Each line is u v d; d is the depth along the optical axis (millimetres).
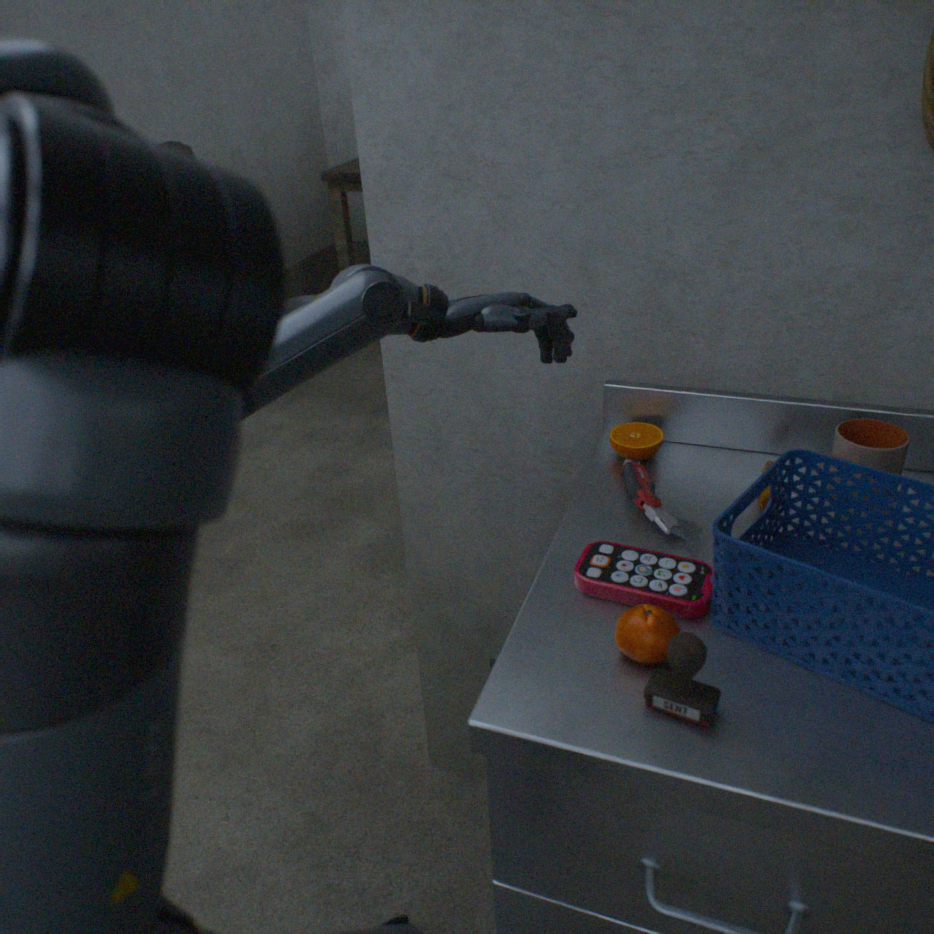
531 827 769
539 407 1199
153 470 251
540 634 805
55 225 223
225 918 1451
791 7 853
